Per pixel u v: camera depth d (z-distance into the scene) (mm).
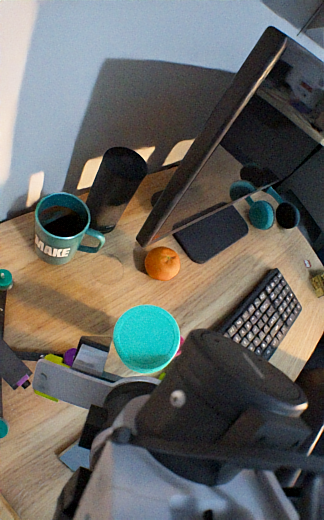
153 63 340
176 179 296
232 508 69
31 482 268
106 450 73
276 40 157
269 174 516
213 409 76
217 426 74
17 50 207
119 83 343
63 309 418
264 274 648
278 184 1802
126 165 389
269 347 526
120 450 73
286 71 193
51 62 247
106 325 435
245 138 276
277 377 97
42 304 407
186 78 411
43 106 302
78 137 400
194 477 73
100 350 213
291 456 52
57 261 432
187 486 70
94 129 406
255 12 319
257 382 80
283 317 581
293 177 1765
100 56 280
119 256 505
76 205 419
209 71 422
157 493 63
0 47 193
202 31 318
